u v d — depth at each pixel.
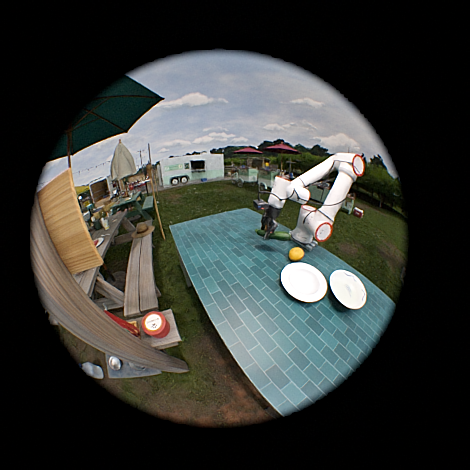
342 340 0.222
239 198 4.793
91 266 0.178
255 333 0.347
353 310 0.300
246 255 0.705
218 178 11.105
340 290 0.402
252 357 0.276
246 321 0.391
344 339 0.220
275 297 0.463
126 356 0.231
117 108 0.648
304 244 0.711
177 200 5.066
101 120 0.724
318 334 0.285
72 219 0.127
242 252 0.729
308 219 0.616
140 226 1.673
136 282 0.945
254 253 0.715
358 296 0.319
